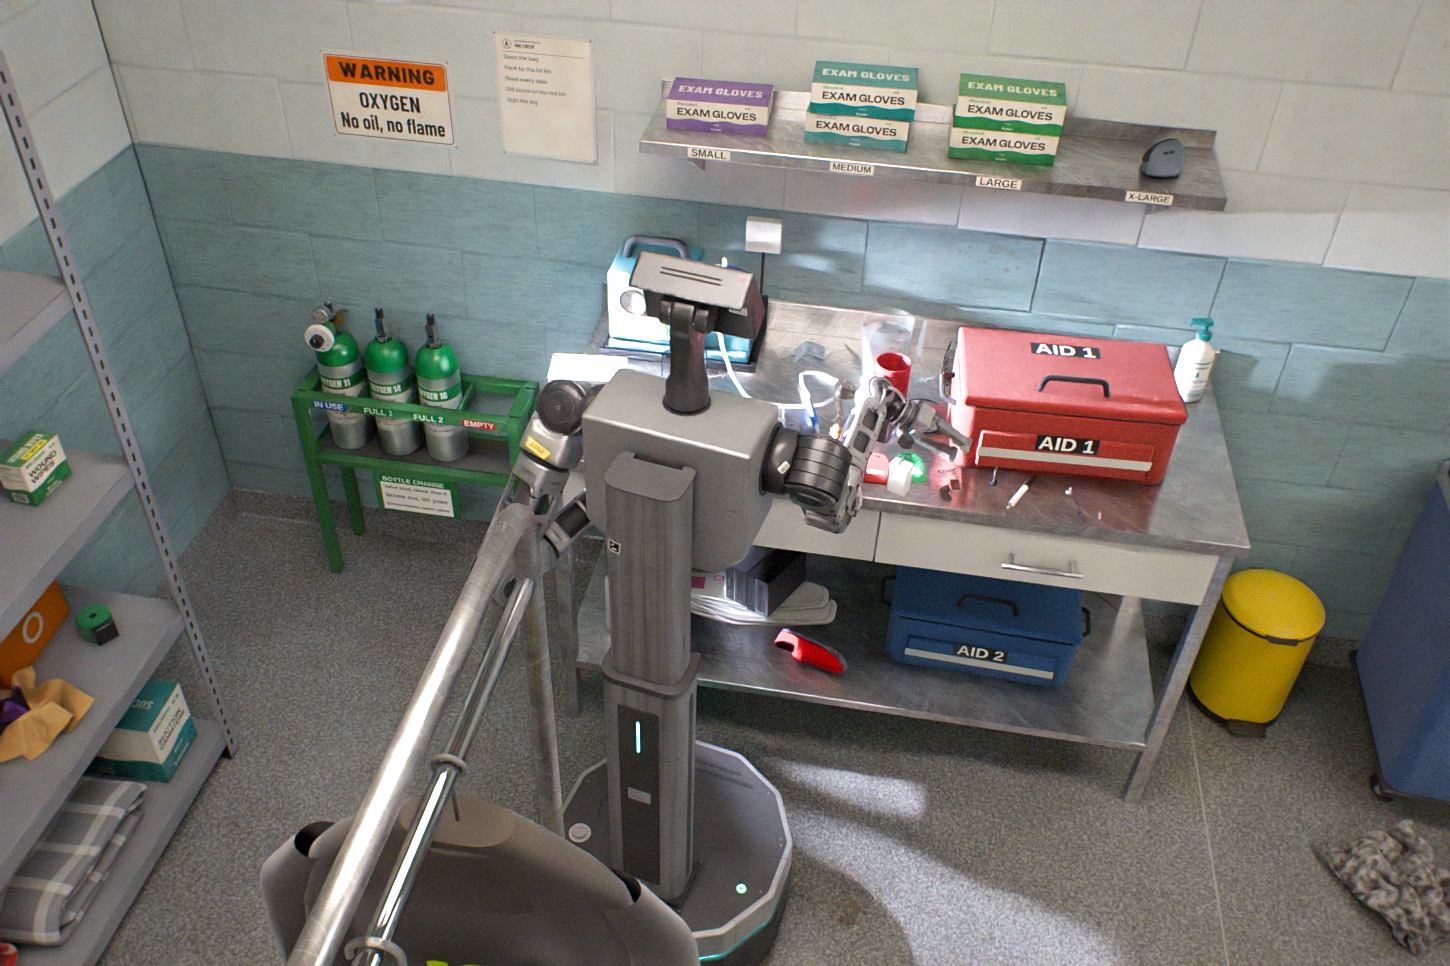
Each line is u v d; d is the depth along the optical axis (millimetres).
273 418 3607
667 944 1343
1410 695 2955
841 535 2703
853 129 2590
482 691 1310
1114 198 2515
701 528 2060
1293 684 3442
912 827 3046
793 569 3236
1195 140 2649
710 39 2698
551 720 1611
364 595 3609
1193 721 3330
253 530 3811
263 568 3684
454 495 3398
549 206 3021
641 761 2300
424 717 1125
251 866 2913
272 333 3411
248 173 3106
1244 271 2824
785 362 2998
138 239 3181
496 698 3325
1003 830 3047
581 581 3679
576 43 2748
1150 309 2921
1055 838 3033
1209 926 2861
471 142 2949
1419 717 2891
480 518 3717
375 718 3261
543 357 3307
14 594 2262
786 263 3008
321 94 2937
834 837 3018
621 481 1934
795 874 2936
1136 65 2582
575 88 2814
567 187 2982
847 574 3408
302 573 3672
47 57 2762
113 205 3062
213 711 3093
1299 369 2953
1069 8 2534
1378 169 2630
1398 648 3069
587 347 3025
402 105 2912
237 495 3823
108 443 3165
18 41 2666
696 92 2649
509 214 3053
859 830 3036
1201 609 2686
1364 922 2880
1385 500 3141
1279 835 3058
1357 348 2895
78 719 2558
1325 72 2527
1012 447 2634
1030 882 2937
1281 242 2766
